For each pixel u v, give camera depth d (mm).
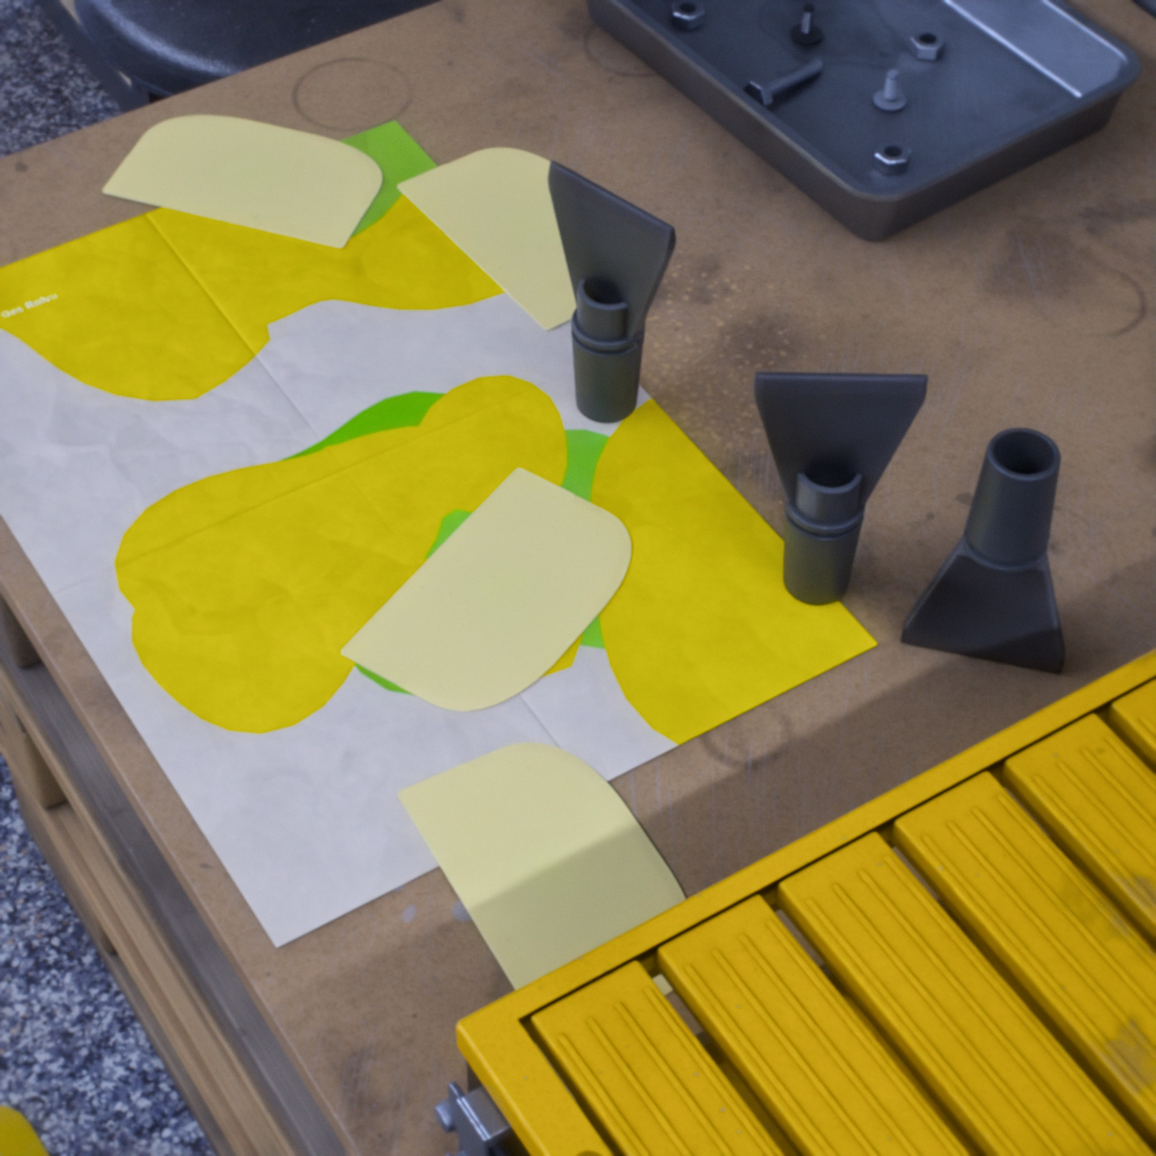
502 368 1271
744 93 1360
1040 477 1027
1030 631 1115
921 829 914
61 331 1288
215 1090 1303
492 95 1429
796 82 1423
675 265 1329
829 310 1305
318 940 1034
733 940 880
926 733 1112
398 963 1027
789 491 1118
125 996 1521
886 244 1342
